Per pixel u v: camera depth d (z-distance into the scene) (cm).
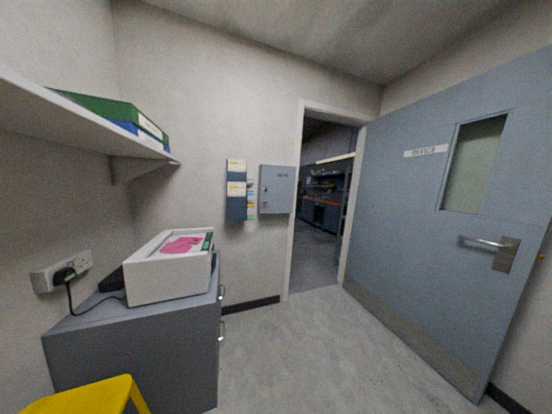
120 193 74.2
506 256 61.3
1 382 34.2
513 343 66.7
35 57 40.5
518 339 65.5
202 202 94.2
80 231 53.6
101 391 34.5
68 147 49.4
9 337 35.6
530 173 56.7
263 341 94.7
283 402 68.1
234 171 93.8
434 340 82.5
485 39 74.4
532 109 56.4
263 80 92.7
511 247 60.2
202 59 81.2
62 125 30.8
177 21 75.1
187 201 91.4
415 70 102.1
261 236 111.4
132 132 46.2
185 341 55.5
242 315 113.0
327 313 117.6
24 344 38.3
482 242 64.4
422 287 87.8
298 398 69.6
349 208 143.7
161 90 78.0
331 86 107.7
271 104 96.8
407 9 69.6
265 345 92.4
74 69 51.1
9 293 35.7
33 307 40.3
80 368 46.0
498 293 63.2
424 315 86.9
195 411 62.5
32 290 40.1
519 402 65.1
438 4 67.3
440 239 80.6
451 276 76.6
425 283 86.5
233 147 94.2
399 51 91.1
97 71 60.4
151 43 73.5
